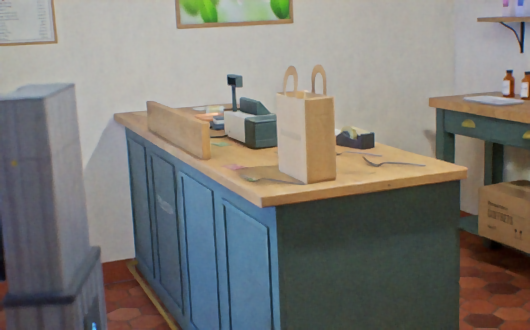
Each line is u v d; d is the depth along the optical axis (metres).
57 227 1.206
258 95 4.172
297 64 4.228
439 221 2.245
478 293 3.690
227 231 2.452
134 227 3.898
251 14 4.071
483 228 3.917
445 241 2.266
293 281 2.093
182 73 3.989
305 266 2.099
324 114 2.085
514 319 3.373
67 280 1.250
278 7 4.122
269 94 4.195
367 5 4.330
